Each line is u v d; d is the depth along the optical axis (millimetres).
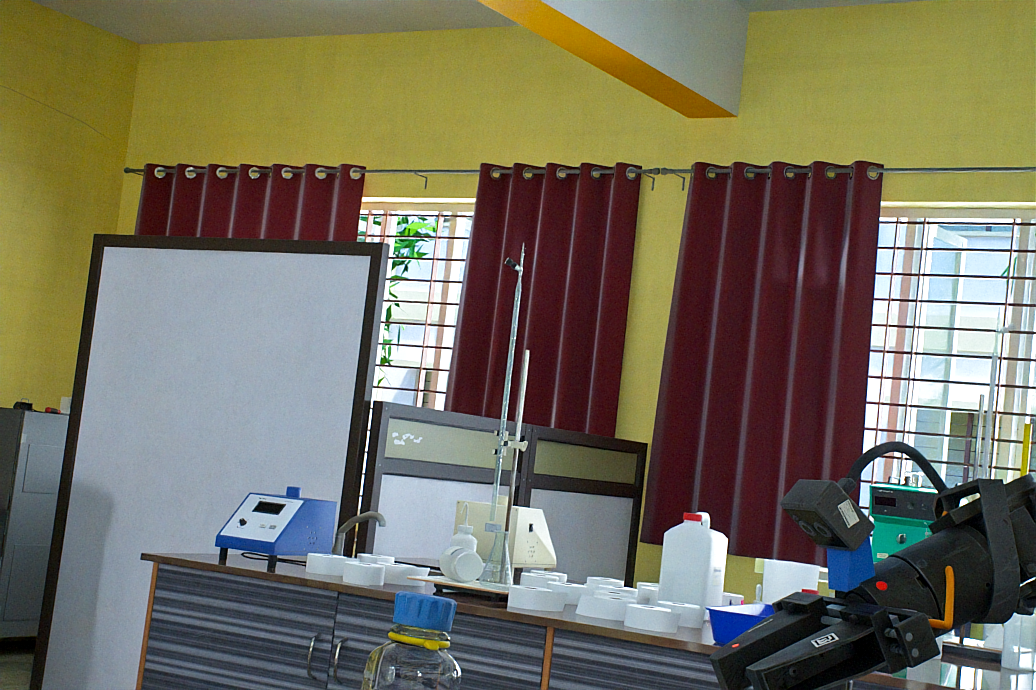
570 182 8112
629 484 7583
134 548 6388
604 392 7793
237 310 6276
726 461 7489
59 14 9295
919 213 7405
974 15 7240
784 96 7647
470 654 4004
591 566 7327
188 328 6391
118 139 9710
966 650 4176
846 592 1059
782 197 7457
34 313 9248
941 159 7230
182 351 6392
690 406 7607
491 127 8464
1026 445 6900
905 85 7357
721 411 7485
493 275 8276
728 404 7501
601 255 7981
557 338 8043
